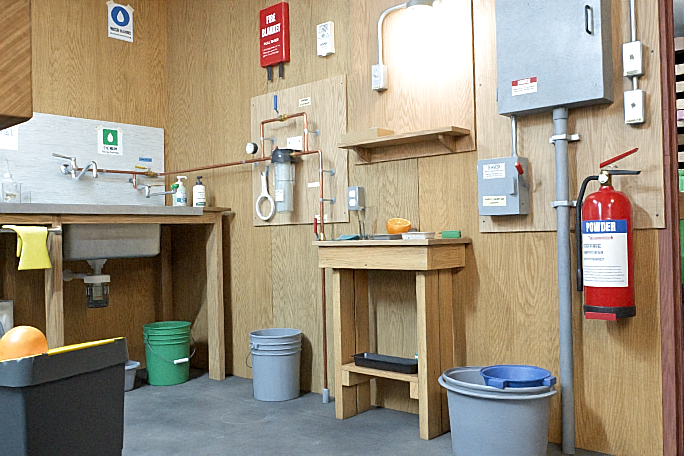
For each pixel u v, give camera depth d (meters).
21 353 1.323
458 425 1.985
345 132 2.744
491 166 2.180
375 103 2.629
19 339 1.329
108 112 3.413
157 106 3.646
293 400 2.777
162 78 3.675
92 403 1.437
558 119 2.034
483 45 2.287
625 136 1.957
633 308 1.843
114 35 3.447
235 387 3.042
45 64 3.158
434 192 2.451
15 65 0.273
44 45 3.156
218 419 2.510
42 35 3.149
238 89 3.255
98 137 3.353
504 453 1.880
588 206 1.877
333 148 2.793
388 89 2.582
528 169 2.175
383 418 2.474
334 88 2.785
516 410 1.862
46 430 1.329
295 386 2.809
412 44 2.499
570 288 2.030
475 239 2.332
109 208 2.731
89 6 3.341
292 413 2.573
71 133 3.242
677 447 1.885
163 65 3.681
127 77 3.504
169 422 2.482
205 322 3.470
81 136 3.283
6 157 2.997
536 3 2.043
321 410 2.608
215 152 3.393
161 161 3.645
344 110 2.746
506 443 1.876
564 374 2.029
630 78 1.944
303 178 2.922
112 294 3.408
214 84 3.393
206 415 2.570
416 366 2.289
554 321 2.130
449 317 2.316
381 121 2.609
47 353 1.320
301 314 2.958
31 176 3.084
